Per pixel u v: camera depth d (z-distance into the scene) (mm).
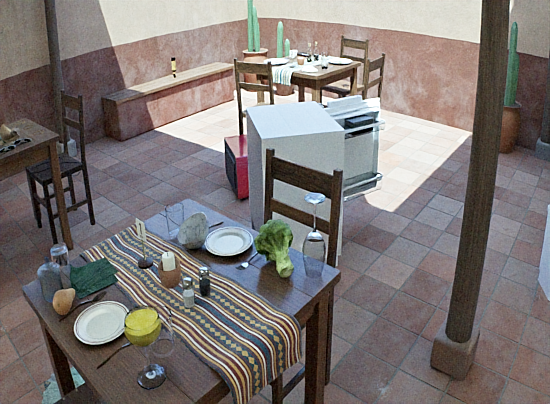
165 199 3996
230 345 1256
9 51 4359
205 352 1236
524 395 1947
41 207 3965
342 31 6215
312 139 2530
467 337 2077
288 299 1427
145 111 5560
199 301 1431
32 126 3277
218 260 1629
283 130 2575
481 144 1770
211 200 3942
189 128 5686
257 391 1248
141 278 1543
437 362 2162
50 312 1381
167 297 1451
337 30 6267
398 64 5762
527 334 2307
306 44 6708
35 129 3207
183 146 5131
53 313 1377
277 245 1547
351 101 3194
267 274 1546
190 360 1212
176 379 1153
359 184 3264
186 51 6344
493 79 1665
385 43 5807
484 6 1613
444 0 5063
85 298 1448
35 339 2452
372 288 2809
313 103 3038
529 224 3350
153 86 5665
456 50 5143
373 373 2211
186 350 1246
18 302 2749
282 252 1532
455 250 3110
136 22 5595
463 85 5206
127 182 4352
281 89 6765
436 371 2176
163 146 5169
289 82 4316
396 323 2517
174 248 1703
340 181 1854
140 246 1723
